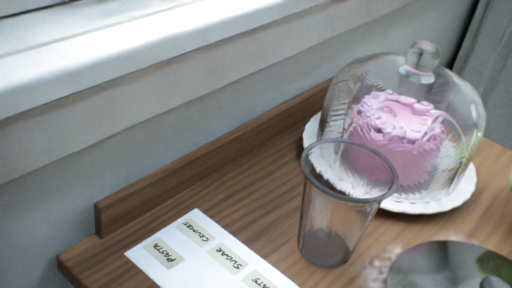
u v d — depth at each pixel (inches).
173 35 18.70
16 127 16.82
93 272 20.35
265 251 22.33
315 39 28.64
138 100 20.47
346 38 32.96
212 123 26.32
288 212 24.39
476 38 48.20
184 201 24.08
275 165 27.01
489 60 48.03
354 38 33.82
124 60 17.37
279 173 26.54
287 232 23.37
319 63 31.86
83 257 20.85
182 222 22.83
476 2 49.93
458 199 25.57
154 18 19.21
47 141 18.05
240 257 21.70
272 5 22.22
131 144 22.47
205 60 22.38
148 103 20.99
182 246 21.87
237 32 21.23
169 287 20.18
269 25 24.70
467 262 22.24
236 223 23.40
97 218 21.07
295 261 22.10
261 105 29.09
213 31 20.08
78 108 18.38
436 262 22.08
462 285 20.94
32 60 15.84
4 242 19.74
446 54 50.78
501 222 25.78
